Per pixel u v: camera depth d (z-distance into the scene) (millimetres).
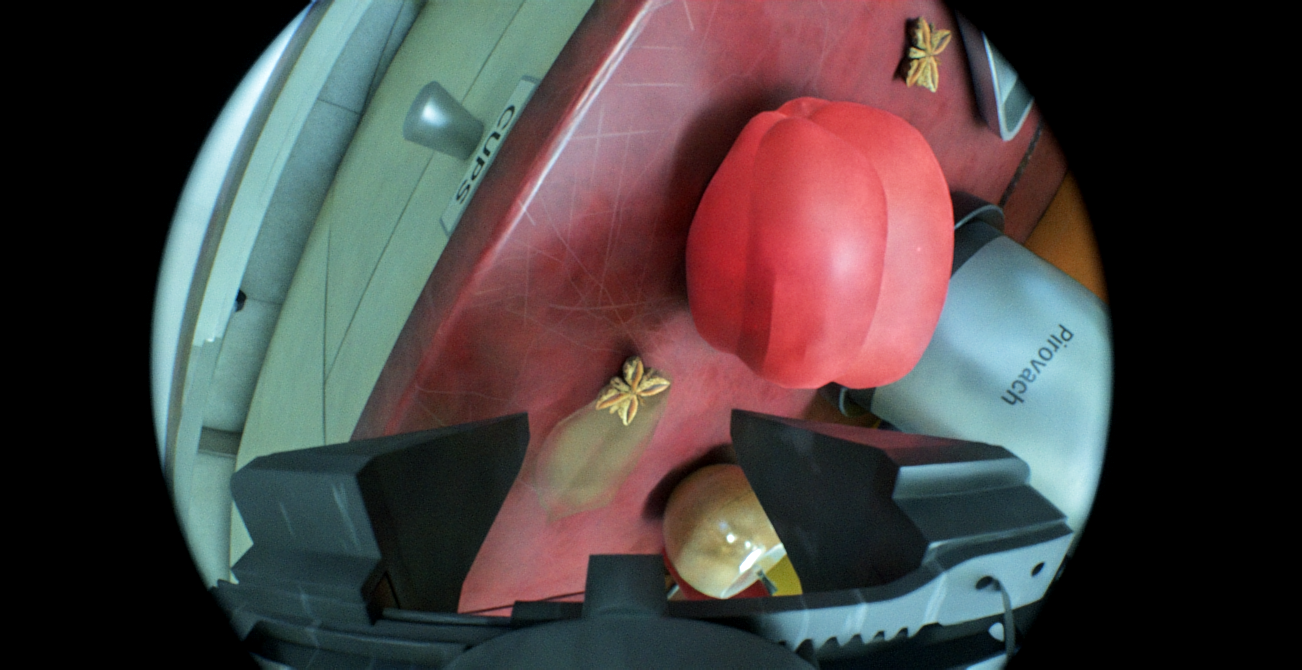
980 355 192
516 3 233
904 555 61
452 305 120
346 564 67
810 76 130
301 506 66
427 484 84
